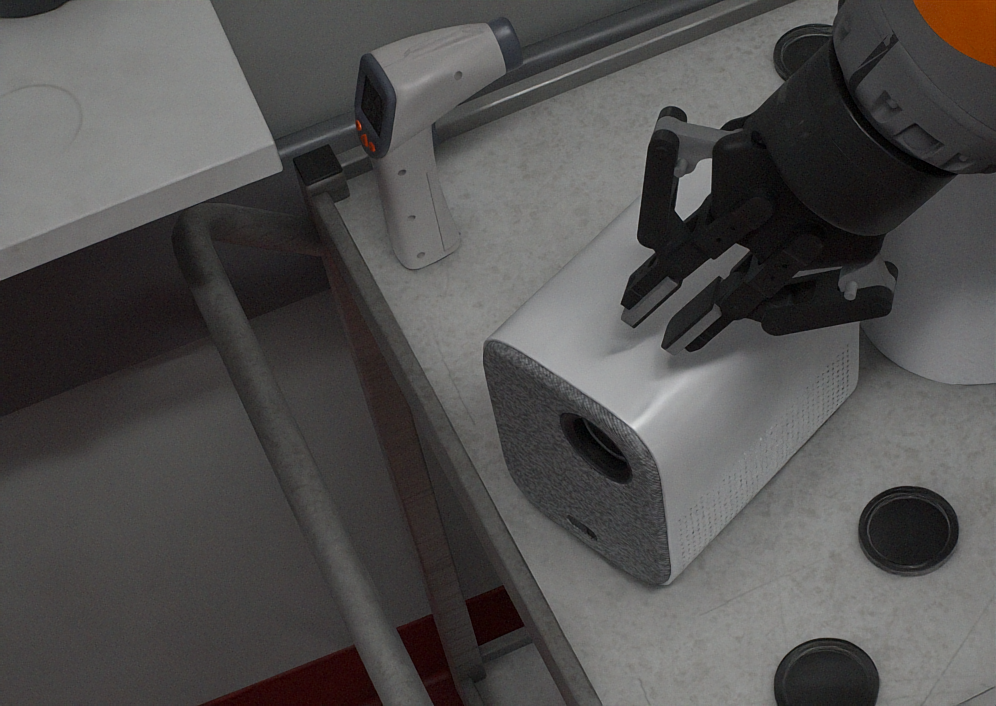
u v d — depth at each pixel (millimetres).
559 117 1320
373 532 1799
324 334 1583
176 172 1035
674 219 937
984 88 785
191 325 1492
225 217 1281
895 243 1099
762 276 921
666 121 901
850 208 859
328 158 1291
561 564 1137
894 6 796
